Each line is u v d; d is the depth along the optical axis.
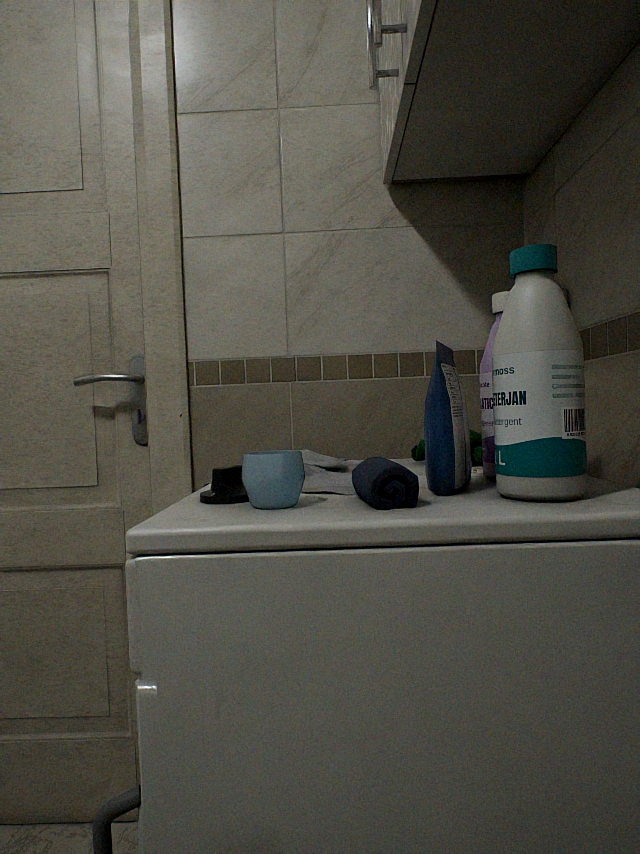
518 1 0.606
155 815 0.482
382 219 1.104
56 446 1.247
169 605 0.477
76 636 1.257
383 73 0.796
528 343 0.524
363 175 1.103
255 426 1.121
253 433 1.121
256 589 0.475
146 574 0.477
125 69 1.219
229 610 0.476
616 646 0.469
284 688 0.477
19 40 1.226
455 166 1.015
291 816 0.479
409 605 0.472
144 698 0.480
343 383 1.115
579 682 0.471
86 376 1.178
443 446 0.585
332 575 0.473
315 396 1.116
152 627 0.478
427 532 0.470
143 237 1.105
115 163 1.225
